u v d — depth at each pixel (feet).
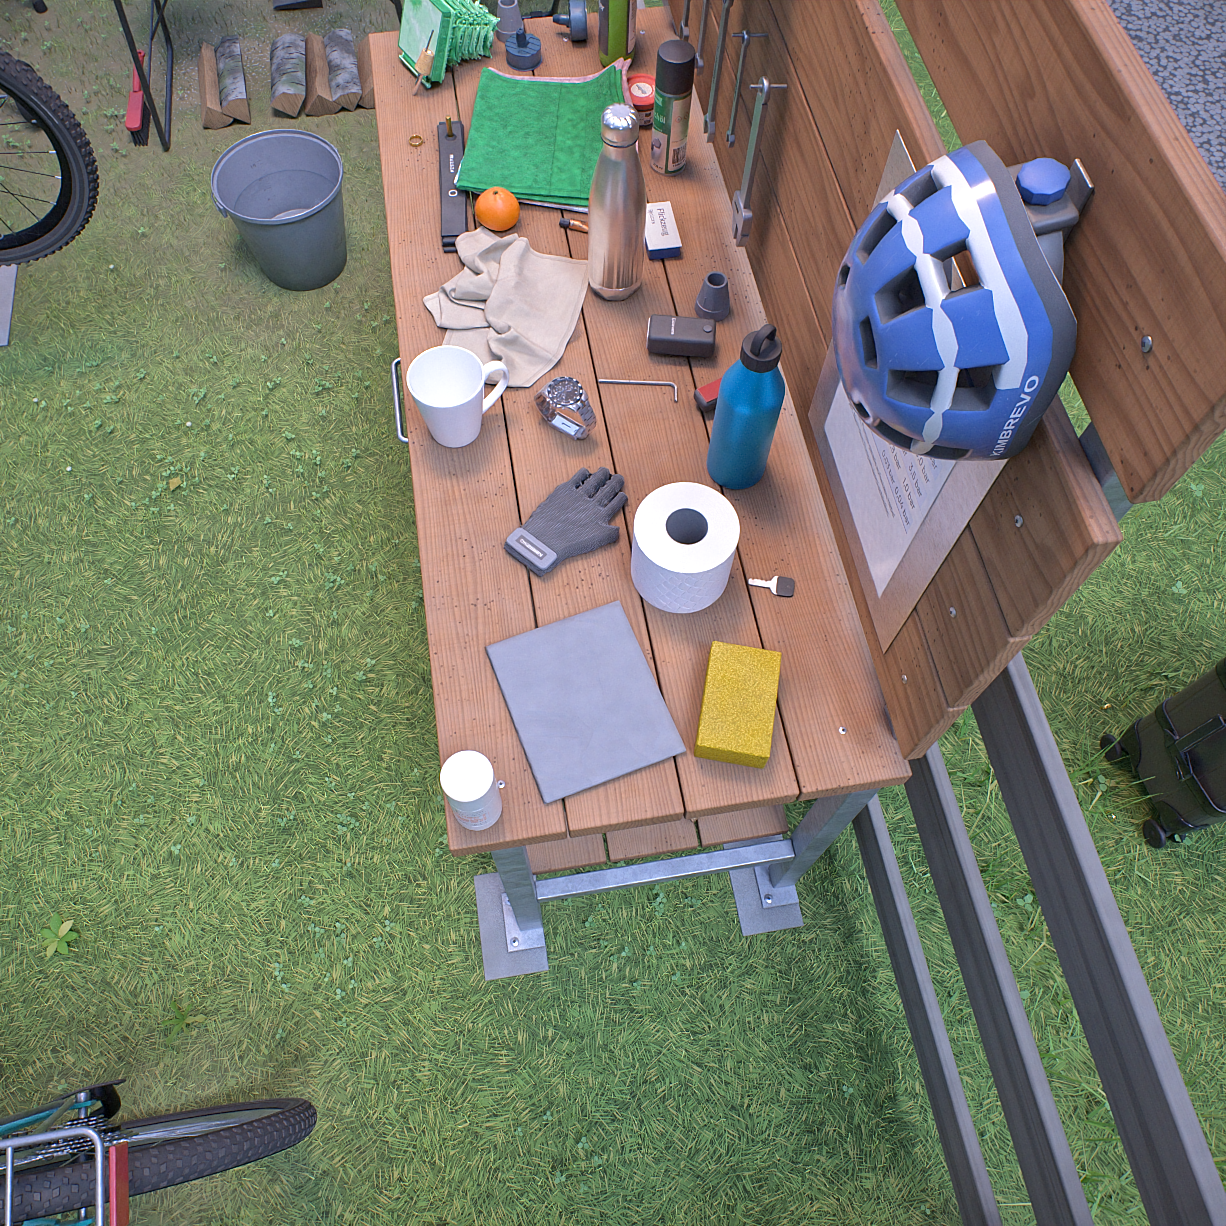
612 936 5.760
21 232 6.326
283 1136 4.179
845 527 3.510
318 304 7.814
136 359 7.553
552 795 3.410
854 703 3.593
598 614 3.714
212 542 6.865
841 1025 5.566
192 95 8.860
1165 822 5.832
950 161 1.950
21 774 6.131
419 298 4.403
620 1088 5.412
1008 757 3.693
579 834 3.443
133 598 6.669
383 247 8.087
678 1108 5.373
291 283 7.770
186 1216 5.122
